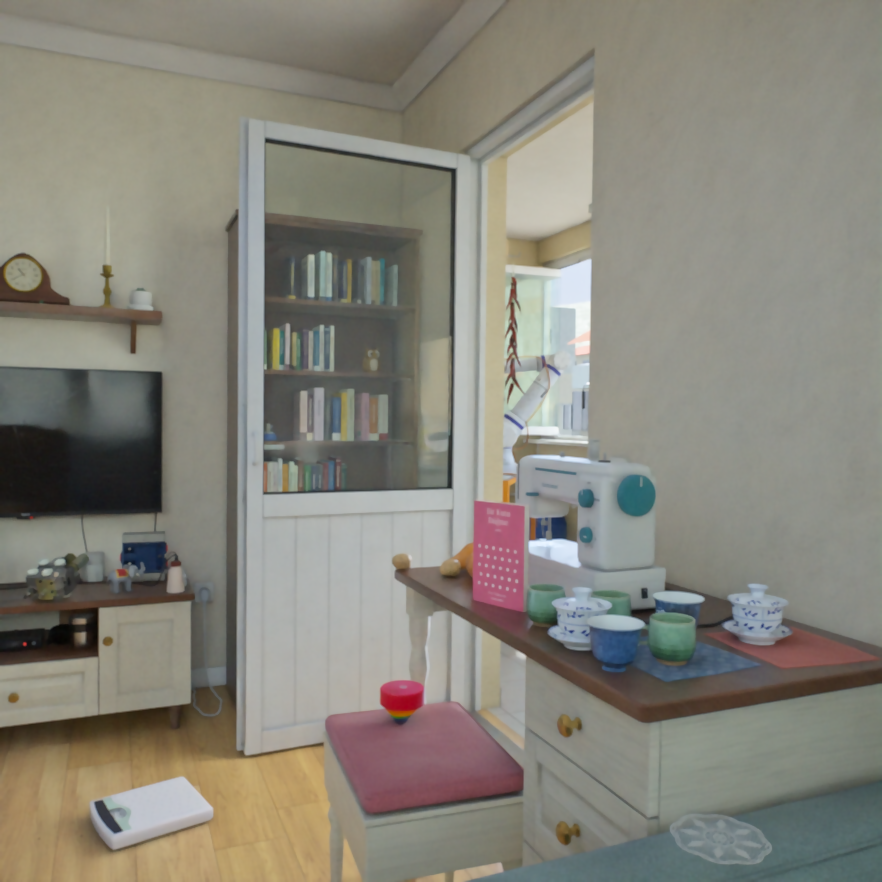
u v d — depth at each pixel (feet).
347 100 11.249
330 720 5.718
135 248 10.256
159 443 10.158
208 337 10.647
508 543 5.067
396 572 6.302
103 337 10.139
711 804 3.576
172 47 10.131
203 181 10.560
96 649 9.017
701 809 3.554
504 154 9.826
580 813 3.967
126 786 7.843
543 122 8.257
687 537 5.850
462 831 4.737
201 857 6.594
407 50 10.216
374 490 9.079
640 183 6.372
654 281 6.207
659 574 5.037
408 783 4.693
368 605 9.098
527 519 4.986
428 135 10.672
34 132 9.762
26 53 9.702
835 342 4.649
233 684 10.156
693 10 5.789
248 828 7.063
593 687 3.710
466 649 9.808
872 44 4.422
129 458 10.023
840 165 4.617
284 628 8.689
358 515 9.013
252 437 8.425
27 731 9.171
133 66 10.180
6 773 8.094
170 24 9.610
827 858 3.137
